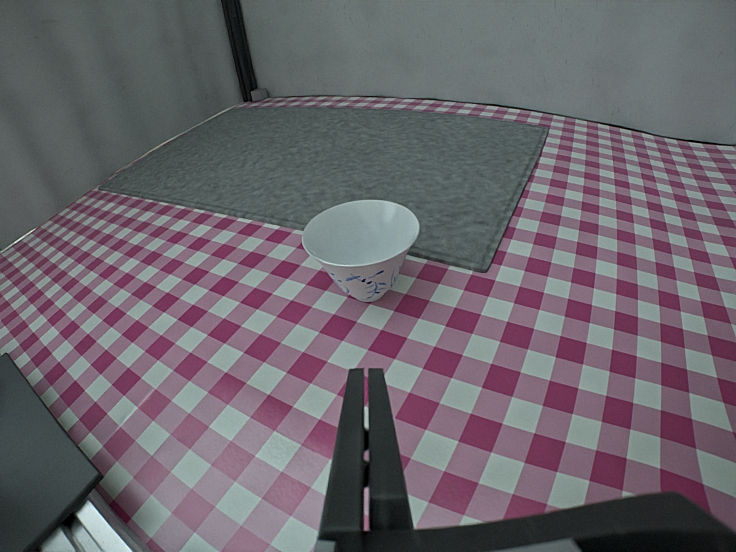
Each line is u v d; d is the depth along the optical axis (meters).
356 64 0.747
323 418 0.236
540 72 0.581
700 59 0.438
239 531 0.182
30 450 0.187
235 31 0.785
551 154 0.482
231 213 0.448
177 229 0.447
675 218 0.343
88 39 0.540
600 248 0.323
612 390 0.215
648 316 0.253
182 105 0.768
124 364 0.288
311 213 0.421
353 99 0.775
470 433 0.214
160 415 0.247
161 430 0.238
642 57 0.475
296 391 0.255
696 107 0.472
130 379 0.275
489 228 0.360
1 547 0.149
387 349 0.273
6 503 0.164
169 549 0.173
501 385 0.236
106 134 0.638
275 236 0.403
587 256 0.317
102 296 0.365
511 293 0.297
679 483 0.161
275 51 0.815
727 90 0.446
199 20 0.730
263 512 0.191
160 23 0.648
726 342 0.220
